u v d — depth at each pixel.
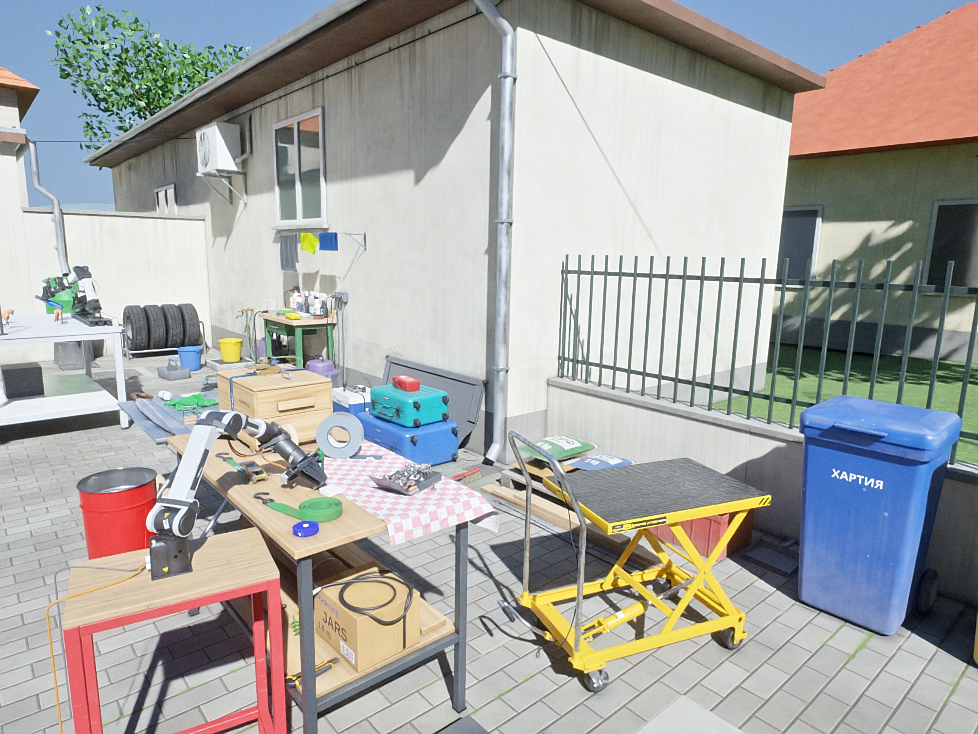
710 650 2.360
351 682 1.737
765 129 6.093
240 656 2.272
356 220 5.633
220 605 2.593
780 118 6.260
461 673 1.993
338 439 2.410
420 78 4.679
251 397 2.173
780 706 2.072
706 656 2.324
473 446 4.653
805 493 2.577
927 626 2.544
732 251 6.030
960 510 2.698
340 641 1.814
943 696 2.135
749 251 6.254
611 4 4.206
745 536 3.216
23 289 7.689
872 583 2.444
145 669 2.192
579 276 4.317
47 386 5.504
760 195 6.228
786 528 3.295
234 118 7.655
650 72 4.786
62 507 3.530
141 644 2.329
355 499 1.830
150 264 8.575
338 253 5.961
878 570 2.419
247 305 7.988
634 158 4.816
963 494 2.684
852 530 2.463
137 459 4.350
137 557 1.573
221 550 1.618
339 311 6.070
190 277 8.940
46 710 1.990
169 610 1.400
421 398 4.244
